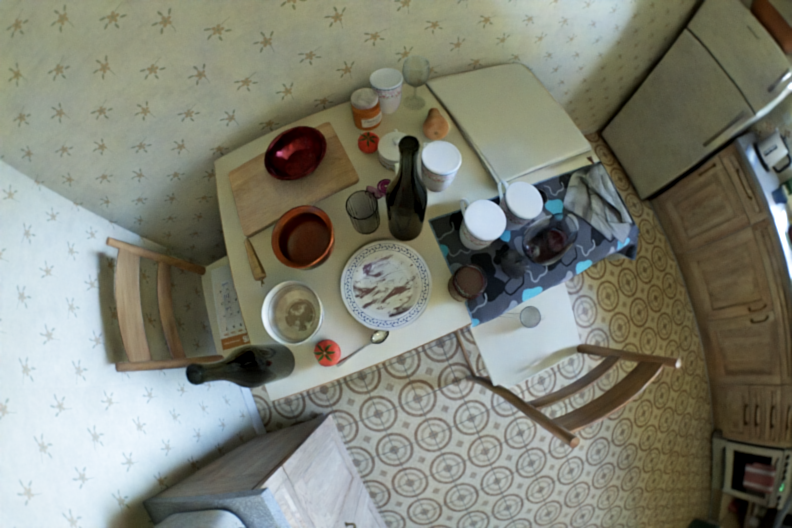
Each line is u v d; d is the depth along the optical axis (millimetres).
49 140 308
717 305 1043
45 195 389
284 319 604
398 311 613
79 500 225
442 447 1217
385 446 1224
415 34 628
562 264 636
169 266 769
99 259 611
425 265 624
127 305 559
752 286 748
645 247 1417
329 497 743
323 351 565
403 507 1144
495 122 711
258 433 1168
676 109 898
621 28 673
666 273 1376
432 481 1176
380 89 636
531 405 623
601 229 655
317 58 604
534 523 1083
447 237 656
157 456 557
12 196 257
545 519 1084
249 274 645
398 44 648
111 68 311
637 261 1398
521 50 775
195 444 750
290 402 1275
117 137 472
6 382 172
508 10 594
